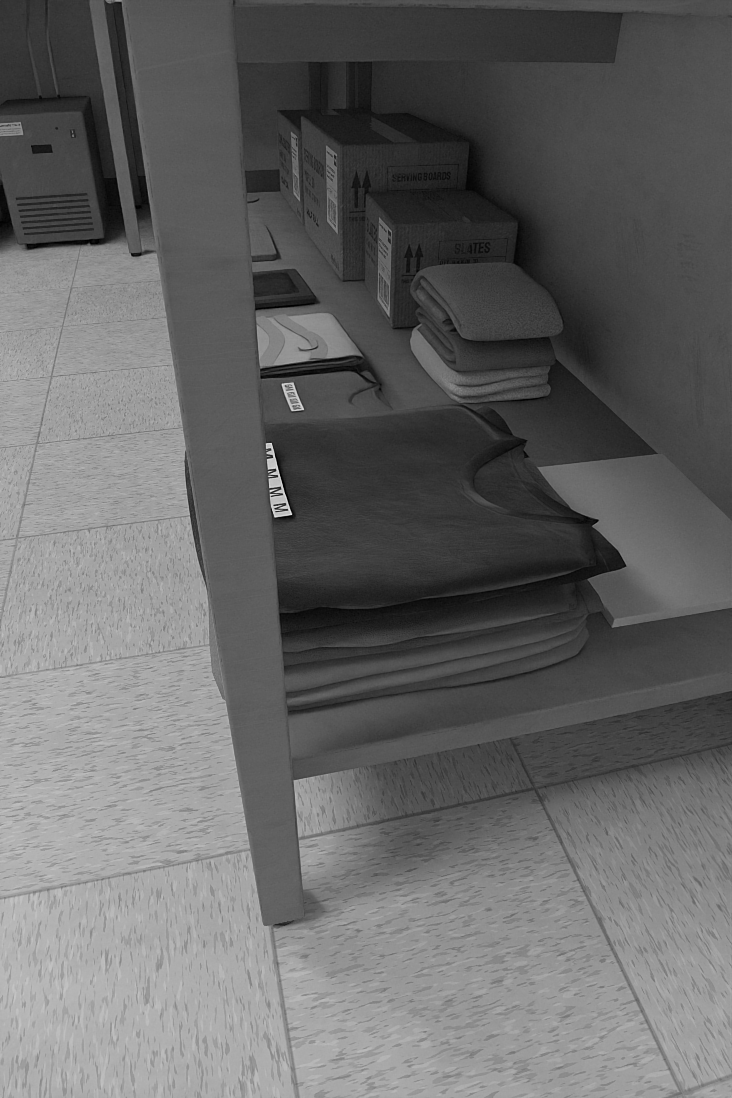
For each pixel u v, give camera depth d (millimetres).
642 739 870
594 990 649
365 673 633
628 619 729
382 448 762
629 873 738
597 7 296
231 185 301
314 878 732
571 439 1026
